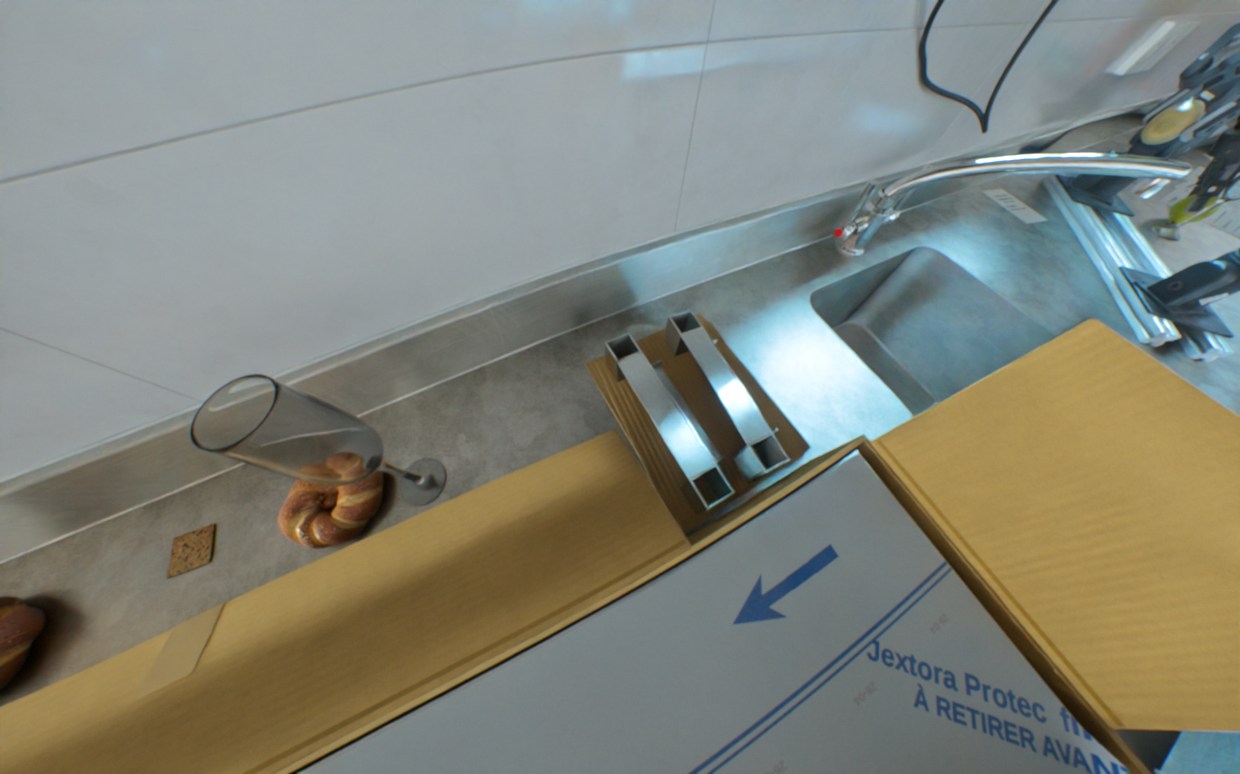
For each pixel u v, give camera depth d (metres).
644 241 0.411
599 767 0.176
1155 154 0.557
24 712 0.208
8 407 0.215
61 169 0.148
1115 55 0.550
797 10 0.255
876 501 0.256
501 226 0.306
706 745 0.182
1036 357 0.205
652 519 0.261
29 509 0.269
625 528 0.259
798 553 0.237
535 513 0.280
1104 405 0.183
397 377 0.376
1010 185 0.728
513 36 0.196
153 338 0.230
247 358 0.282
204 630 0.237
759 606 0.220
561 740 0.182
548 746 0.181
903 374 0.727
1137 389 0.173
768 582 0.227
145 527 0.321
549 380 0.424
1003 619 0.218
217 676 0.211
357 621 0.229
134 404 0.261
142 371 0.244
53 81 0.128
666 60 0.247
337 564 0.267
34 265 0.168
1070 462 0.193
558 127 0.255
